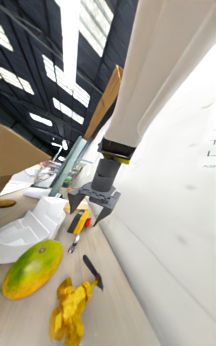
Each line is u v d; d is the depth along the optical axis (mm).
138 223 225
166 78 52
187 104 278
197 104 248
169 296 130
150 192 238
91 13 2027
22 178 979
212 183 149
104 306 133
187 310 113
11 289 110
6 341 90
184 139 230
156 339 115
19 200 377
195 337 101
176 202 178
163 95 61
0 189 200
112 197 197
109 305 135
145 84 57
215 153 163
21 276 117
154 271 157
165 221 179
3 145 83
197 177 170
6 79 4530
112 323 119
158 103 67
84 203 488
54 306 120
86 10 2007
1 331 95
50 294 130
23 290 112
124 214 278
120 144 147
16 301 116
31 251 144
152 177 256
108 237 287
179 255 141
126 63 52
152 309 138
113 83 1450
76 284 150
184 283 125
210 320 99
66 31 778
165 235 168
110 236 282
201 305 107
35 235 190
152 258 168
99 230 314
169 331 117
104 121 2225
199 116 226
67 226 291
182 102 301
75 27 743
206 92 242
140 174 304
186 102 286
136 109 75
